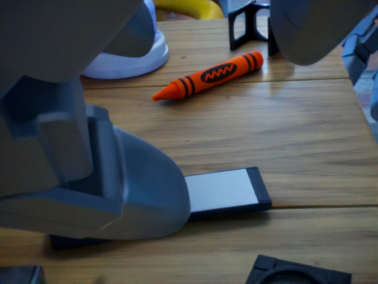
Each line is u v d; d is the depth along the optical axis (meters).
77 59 0.069
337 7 0.121
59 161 0.101
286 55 0.141
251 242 0.273
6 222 0.110
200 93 0.424
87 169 0.106
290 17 0.128
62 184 0.108
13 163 0.091
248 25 0.510
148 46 0.171
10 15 0.060
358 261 0.256
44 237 0.288
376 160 0.327
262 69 0.455
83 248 0.279
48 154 0.093
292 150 0.344
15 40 0.063
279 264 0.201
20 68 0.067
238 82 0.440
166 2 2.048
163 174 0.134
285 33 0.134
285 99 0.405
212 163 0.338
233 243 0.274
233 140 0.360
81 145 0.098
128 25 0.159
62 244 0.277
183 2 1.987
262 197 0.289
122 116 0.401
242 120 0.382
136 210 0.125
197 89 0.419
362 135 0.353
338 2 0.119
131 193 0.122
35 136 0.085
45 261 0.272
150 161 0.132
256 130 0.369
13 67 0.067
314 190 0.306
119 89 0.442
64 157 0.100
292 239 0.273
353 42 0.581
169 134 0.373
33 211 0.108
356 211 0.288
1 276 0.221
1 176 0.094
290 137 0.358
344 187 0.307
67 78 0.072
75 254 0.275
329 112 0.383
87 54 0.069
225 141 0.359
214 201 0.289
